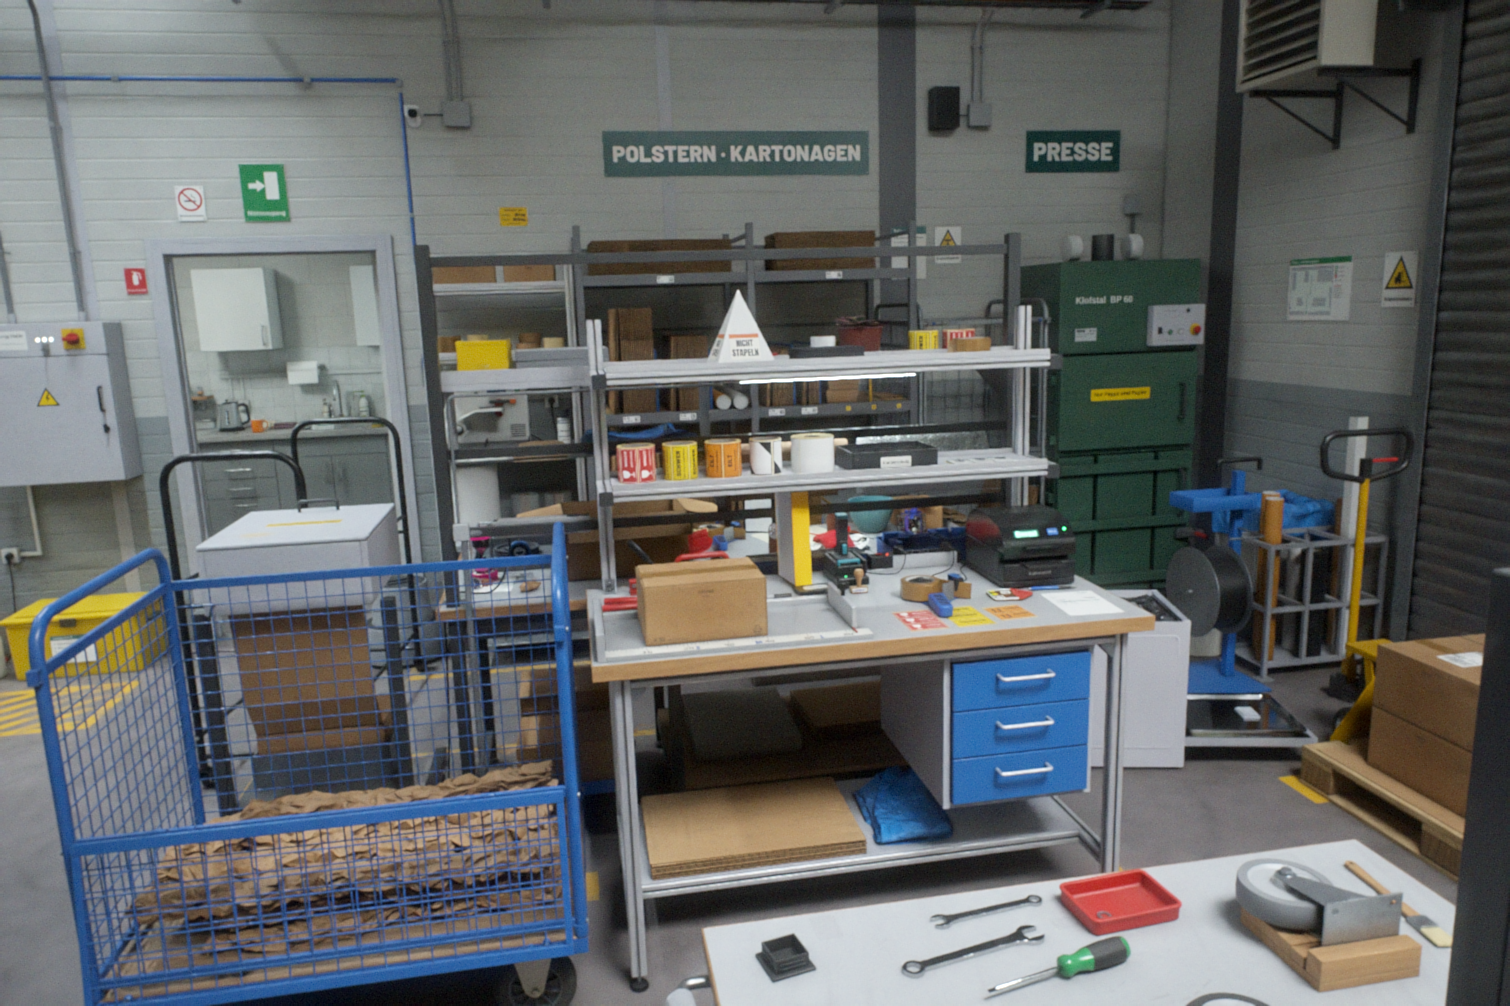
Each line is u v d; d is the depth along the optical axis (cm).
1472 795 91.4
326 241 540.5
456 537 306.0
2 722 459.1
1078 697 271.6
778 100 570.3
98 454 519.8
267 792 318.0
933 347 341.5
